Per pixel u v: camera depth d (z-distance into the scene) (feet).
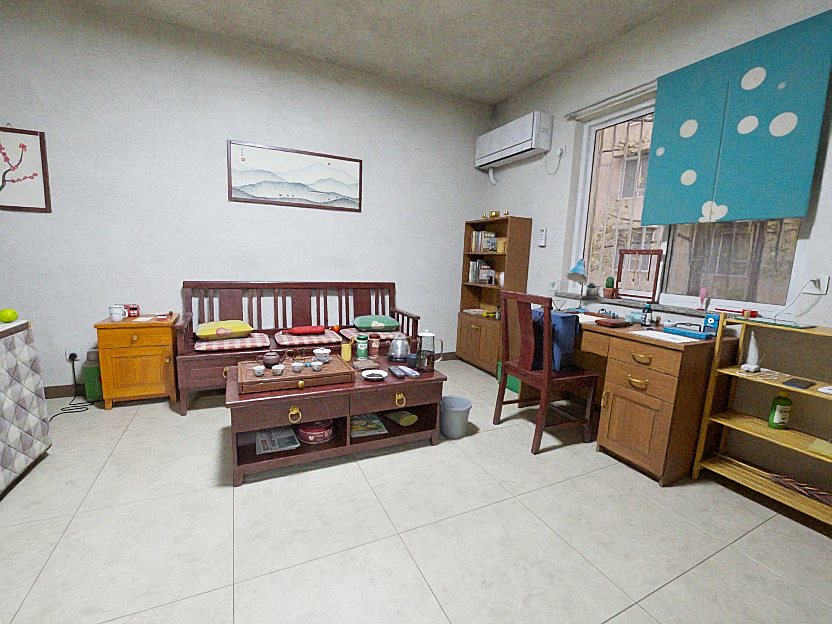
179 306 9.323
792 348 5.762
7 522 4.592
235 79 9.073
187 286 9.082
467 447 7.090
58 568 3.978
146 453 6.376
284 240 10.179
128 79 8.169
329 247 10.749
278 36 8.769
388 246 11.541
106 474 5.720
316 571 4.148
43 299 8.124
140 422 7.503
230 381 6.079
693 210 6.829
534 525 5.028
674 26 7.154
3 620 3.364
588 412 7.325
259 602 3.734
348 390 6.004
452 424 7.325
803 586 4.107
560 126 9.823
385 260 11.570
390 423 7.203
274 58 9.369
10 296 7.866
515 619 3.667
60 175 7.923
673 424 5.822
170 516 4.891
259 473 5.965
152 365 8.172
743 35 6.162
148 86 8.347
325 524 4.895
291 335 9.332
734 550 4.650
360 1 7.443
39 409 5.804
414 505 5.355
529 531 4.911
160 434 7.059
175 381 8.484
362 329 9.969
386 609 3.726
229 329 8.522
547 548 4.622
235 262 9.731
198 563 4.169
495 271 12.407
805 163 5.407
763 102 5.823
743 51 6.021
